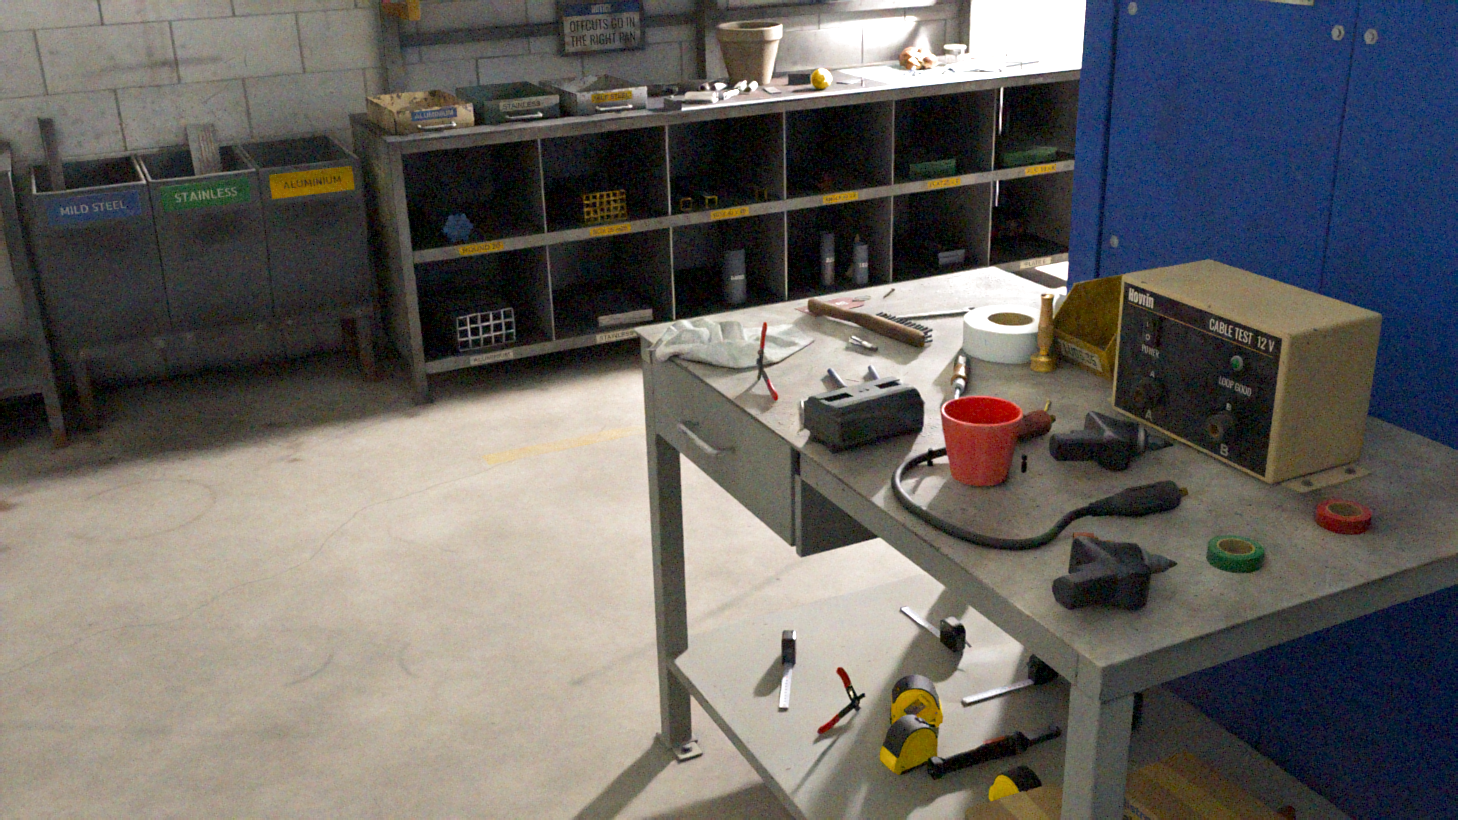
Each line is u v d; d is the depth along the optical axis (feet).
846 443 6.497
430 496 13.086
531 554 11.940
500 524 12.496
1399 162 6.638
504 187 16.456
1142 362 6.673
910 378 7.459
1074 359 7.538
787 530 6.953
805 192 16.848
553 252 17.497
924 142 18.978
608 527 12.384
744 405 7.155
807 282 17.683
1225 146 7.609
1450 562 5.553
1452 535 5.628
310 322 15.514
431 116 14.640
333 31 15.819
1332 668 7.606
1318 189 7.097
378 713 9.762
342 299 15.485
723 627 9.323
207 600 11.334
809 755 7.977
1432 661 6.998
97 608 11.257
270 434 14.619
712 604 11.064
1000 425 6.014
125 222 13.924
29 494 13.360
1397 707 7.252
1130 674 4.921
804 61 18.536
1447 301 6.542
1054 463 6.384
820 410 6.577
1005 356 7.619
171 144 15.454
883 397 6.599
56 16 14.568
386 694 9.983
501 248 15.163
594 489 13.138
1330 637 7.578
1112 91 8.356
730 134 17.534
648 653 10.407
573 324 16.330
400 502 12.980
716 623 10.788
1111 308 7.758
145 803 8.887
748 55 16.729
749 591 11.244
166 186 13.973
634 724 9.559
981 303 8.656
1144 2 7.961
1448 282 6.518
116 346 14.696
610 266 17.902
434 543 12.180
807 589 11.250
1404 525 5.721
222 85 15.490
